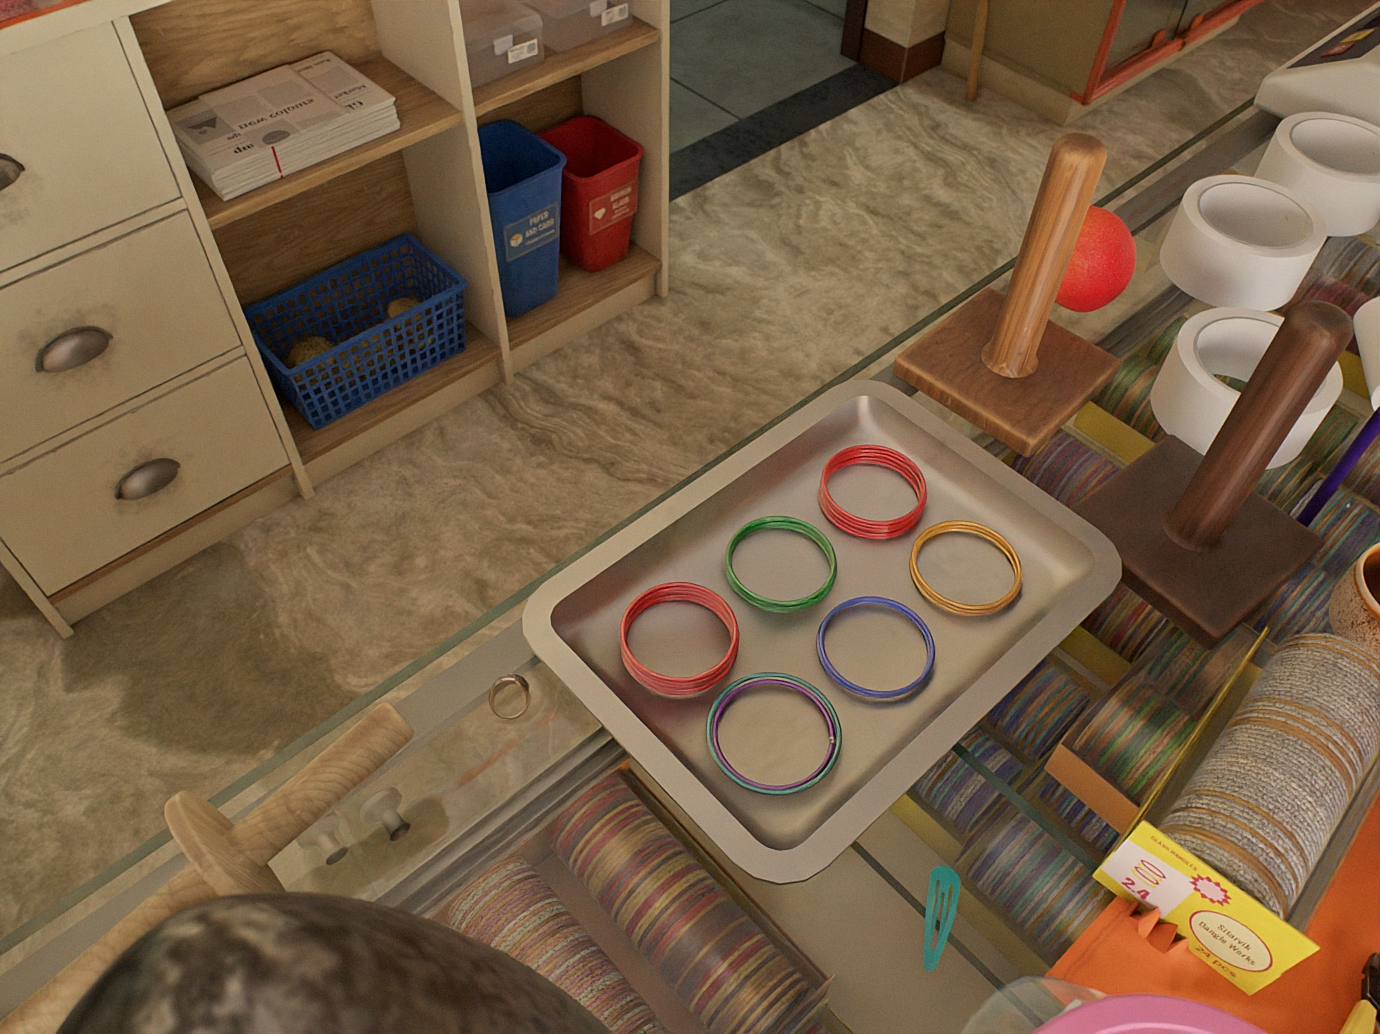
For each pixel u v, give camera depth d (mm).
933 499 642
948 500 642
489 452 1954
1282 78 884
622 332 2168
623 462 1944
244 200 1463
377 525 1842
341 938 240
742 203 2456
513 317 2040
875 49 2812
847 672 565
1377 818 518
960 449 641
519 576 1779
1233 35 3023
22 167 1223
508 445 1966
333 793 465
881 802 497
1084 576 589
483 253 1826
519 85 1665
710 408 2035
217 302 1512
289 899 250
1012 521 625
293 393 1795
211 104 1521
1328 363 494
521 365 2086
